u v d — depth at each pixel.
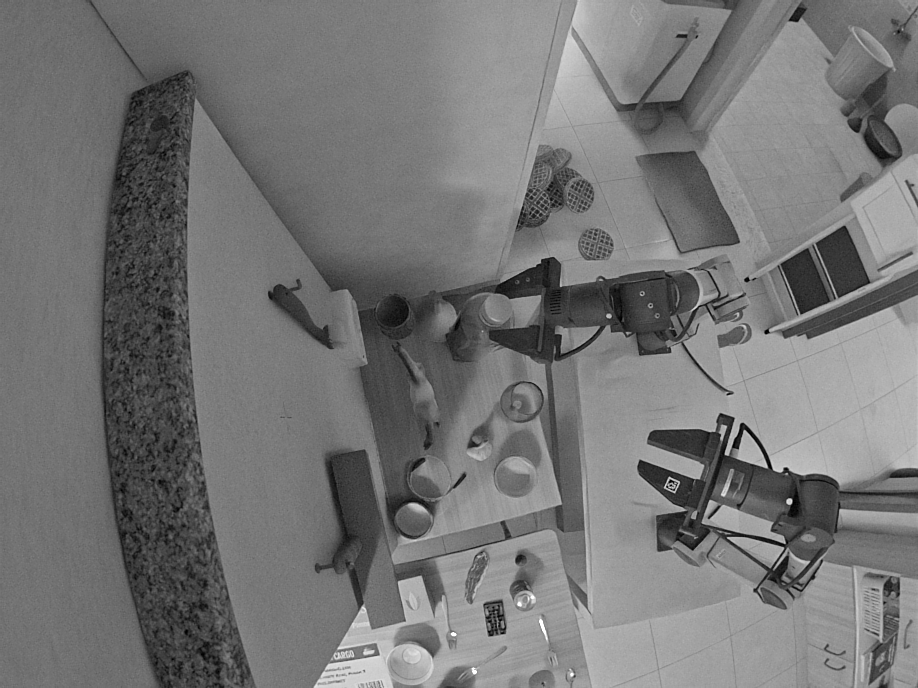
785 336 1.894
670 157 2.169
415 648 0.949
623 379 0.995
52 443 0.191
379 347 1.034
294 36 0.365
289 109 0.459
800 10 2.504
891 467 1.703
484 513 0.934
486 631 0.967
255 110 0.444
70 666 0.140
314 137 0.517
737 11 1.512
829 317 1.572
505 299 0.600
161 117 0.303
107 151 0.285
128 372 0.250
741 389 1.847
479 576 0.996
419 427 0.985
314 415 0.570
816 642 1.373
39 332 0.197
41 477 0.175
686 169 2.153
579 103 2.277
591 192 2.030
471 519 0.931
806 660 1.462
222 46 0.348
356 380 0.947
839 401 1.815
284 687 0.264
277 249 0.566
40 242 0.205
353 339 0.830
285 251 0.604
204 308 0.326
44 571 0.154
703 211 2.085
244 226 0.454
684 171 2.149
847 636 1.172
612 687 1.512
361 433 0.858
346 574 0.510
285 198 0.623
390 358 1.027
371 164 0.602
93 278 0.258
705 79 1.945
